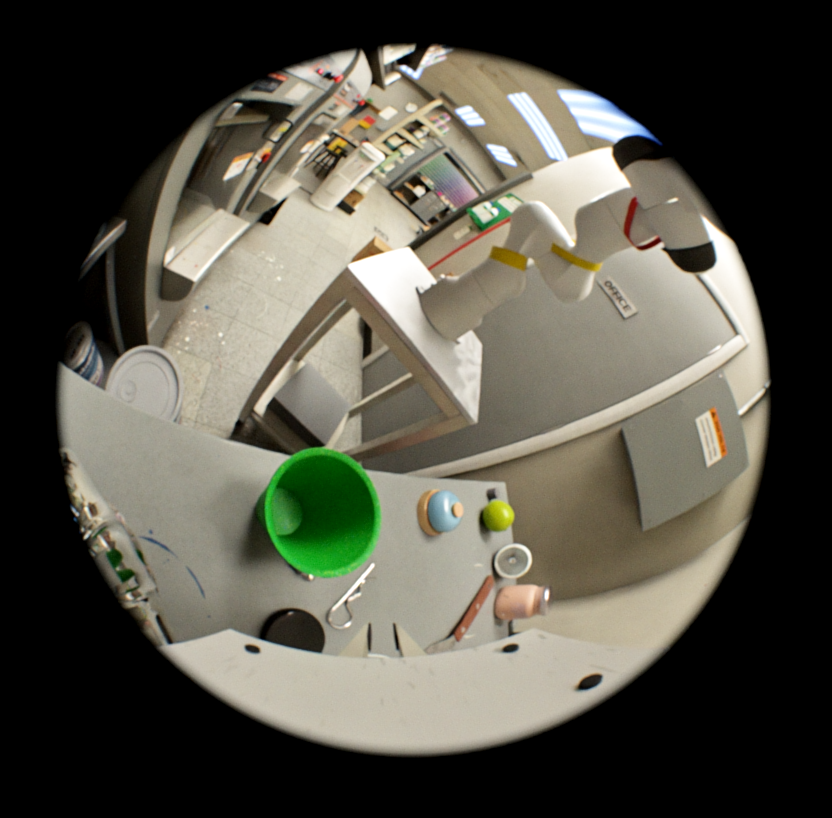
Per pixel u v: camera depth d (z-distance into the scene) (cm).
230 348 96.4
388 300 42.6
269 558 16.0
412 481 35.1
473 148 352.4
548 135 119.3
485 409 95.1
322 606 17.0
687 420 34.4
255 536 16.1
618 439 56.4
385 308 40.8
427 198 479.2
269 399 86.6
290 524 18.8
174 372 47.5
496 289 45.6
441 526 31.3
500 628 35.9
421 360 45.9
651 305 53.4
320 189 182.1
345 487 17.3
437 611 27.1
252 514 16.9
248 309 110.1
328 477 17.4
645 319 55.3
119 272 19.5
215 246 52.2
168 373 45.7
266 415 83.4
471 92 120.1
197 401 76.2
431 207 504.8
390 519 29.1
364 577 22.4
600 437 61.1
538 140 147.9
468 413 51.3
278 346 120.9
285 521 18.6
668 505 32.6
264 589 14.0
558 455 69.6
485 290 46.5
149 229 17.6
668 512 31.8
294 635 12.3
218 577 11.4
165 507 10.4
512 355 93.5
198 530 12.1
